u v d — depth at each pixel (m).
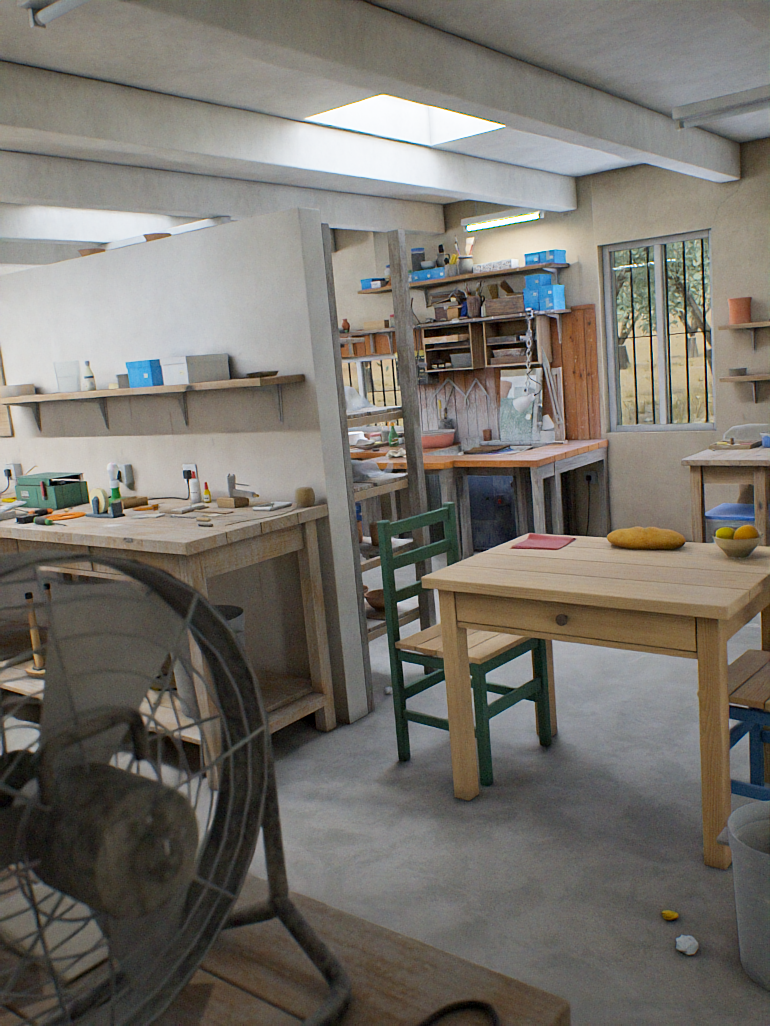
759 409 5.871
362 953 0.937
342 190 6.041
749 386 5.881
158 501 4.045
